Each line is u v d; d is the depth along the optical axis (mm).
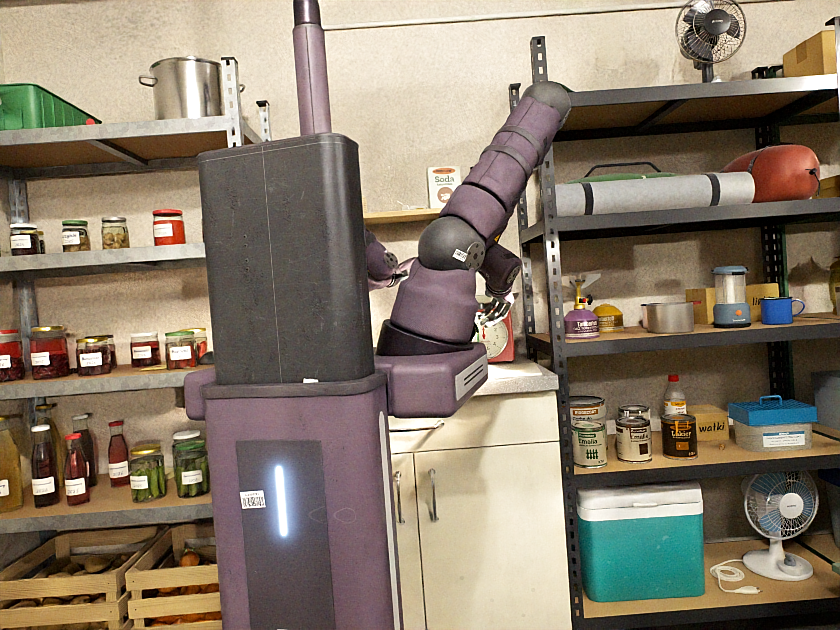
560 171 2060
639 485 1755
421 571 1571
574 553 1659
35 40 2018
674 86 1634
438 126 2049
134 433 2055
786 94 1778
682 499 1720
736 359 2087
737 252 2078
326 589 765
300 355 780
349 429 750
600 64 2054
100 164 2001
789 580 1779
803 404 1766
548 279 1642
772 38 2062
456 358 874
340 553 759
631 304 2076
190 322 2050
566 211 1707
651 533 1726
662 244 2073
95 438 2053
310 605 772
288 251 778
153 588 1663
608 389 2081
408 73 2043
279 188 777
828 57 1822
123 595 1699
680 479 1661
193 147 1884
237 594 806
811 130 2072
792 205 1648
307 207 767
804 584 1758
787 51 2064
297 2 930
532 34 2047
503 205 989
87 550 2062
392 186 2051
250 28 2030
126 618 1772
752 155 1767
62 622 1662
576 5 2048
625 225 1641
